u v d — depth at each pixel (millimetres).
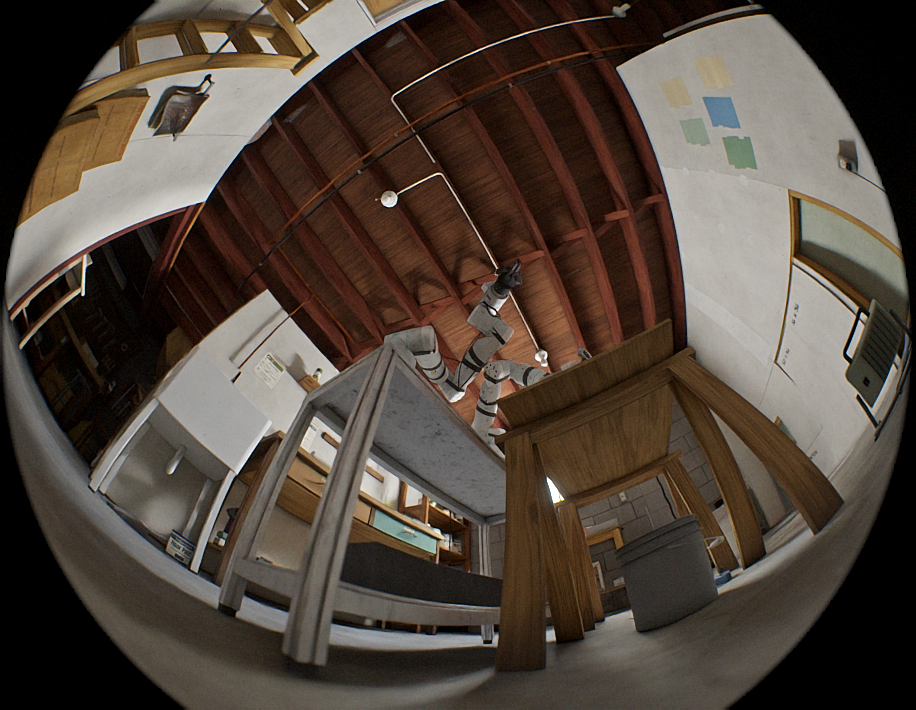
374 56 1287
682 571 304
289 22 363
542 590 374
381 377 562
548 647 420
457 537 2719
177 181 1052
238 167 1685
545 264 2229
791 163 366
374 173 1665
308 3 348
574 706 66
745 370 1426
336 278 2164
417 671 236
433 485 1024
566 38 1136
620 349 754
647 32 867
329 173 1830
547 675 176
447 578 473
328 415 764
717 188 1033
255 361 1767
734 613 91
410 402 759
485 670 251
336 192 1883
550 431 898
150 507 619
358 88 1444
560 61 1150
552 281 2331
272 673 82
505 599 388
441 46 1264
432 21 1113
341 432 791
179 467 911
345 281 2276
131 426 499
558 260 2234
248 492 900
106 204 500
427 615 304
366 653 328
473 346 1300
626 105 1314
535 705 86
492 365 1293
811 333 606
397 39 1207
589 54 1169
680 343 2504
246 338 1758
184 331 2431
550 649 384
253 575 260
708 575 268
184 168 1014
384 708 81
